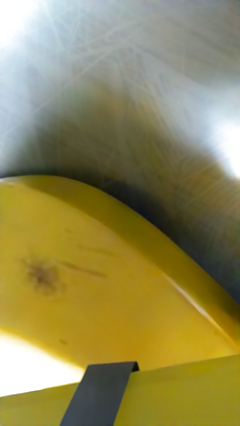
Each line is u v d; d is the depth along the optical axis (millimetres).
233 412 118
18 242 161
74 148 179
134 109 171
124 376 129
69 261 159
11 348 169
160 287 160
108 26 162
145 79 167
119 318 158
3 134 181
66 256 159
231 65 161
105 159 179
